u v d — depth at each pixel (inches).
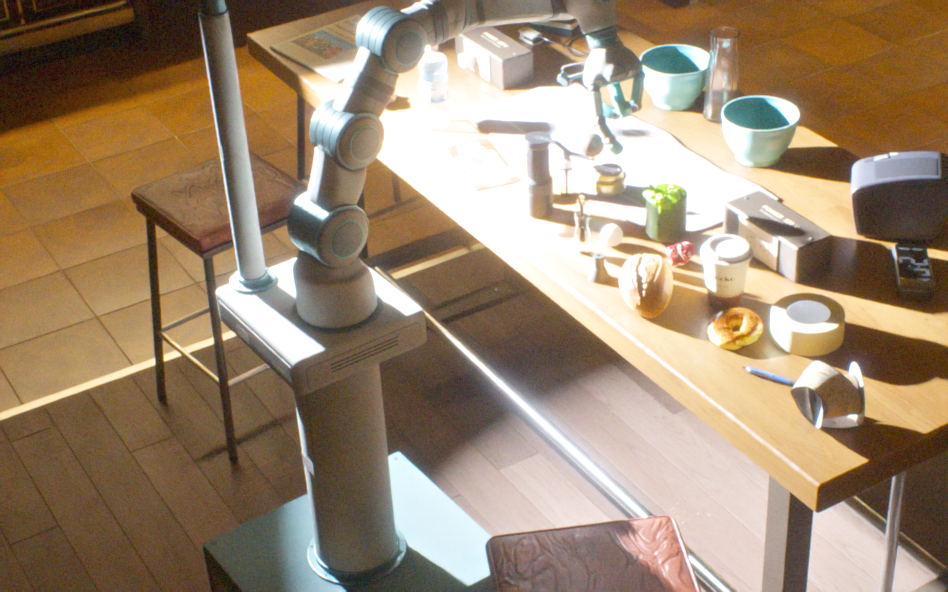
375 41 109.23
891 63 231.54
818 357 109.20
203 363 175.37
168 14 259.71
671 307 115.24
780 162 132.82
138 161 216.57
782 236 116.94
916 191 118.93
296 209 113.29
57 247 198.11
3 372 175.73
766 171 131.63
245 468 159.56
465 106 144.44
